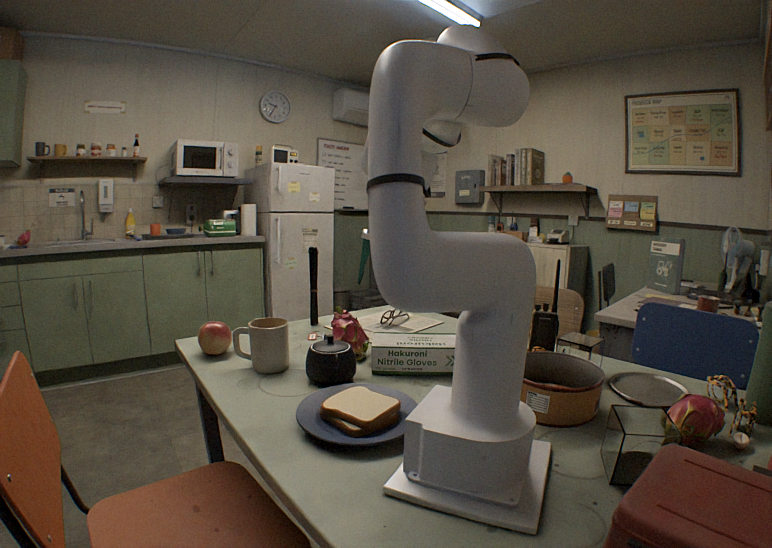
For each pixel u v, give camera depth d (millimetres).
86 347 1906
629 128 2423
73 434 1429
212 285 2445
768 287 1527
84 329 1891
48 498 355
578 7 1856
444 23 2281
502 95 351
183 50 2457
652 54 2189
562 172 2904
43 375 1767
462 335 388
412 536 328
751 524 195
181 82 2531
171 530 581
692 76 2009
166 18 1974
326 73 3285
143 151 2445
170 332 2278
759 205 1815
